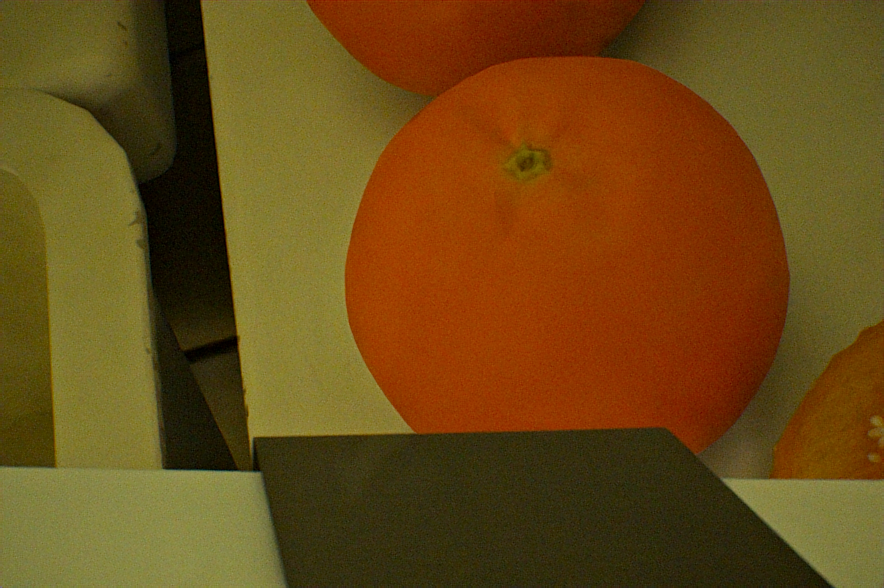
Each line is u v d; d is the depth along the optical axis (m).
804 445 0.308
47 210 0.411
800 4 0.393
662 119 0.321
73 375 0.386
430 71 0.376
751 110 0.382
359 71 0.411
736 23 0.394
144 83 0.440
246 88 0.416
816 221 0.364
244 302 0.386
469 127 0.324
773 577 0.059
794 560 0.060
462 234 0.313
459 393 0.317
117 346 0.387
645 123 0.320
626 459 0.072
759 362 0.323
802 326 0.353
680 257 0.311
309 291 0.383
